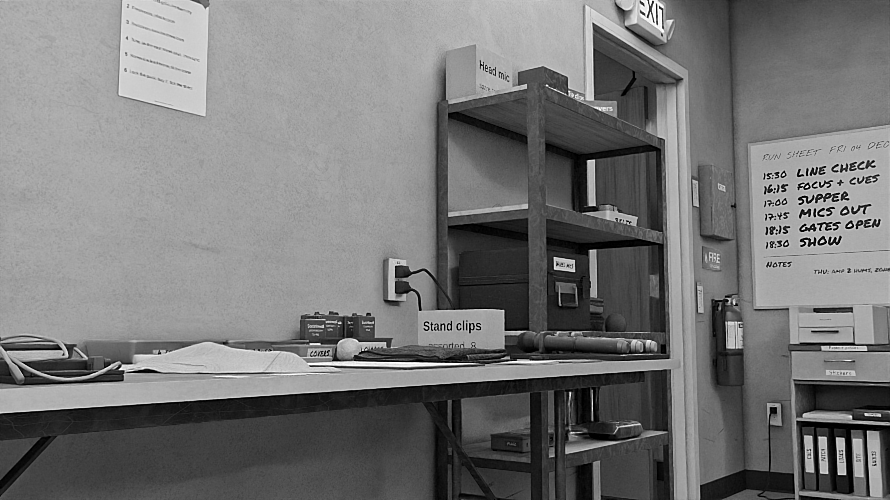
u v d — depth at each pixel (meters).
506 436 2.477
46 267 1.639
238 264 2.004
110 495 1.714
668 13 4.186
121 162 1.779
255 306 2.037
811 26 4.636
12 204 1.595
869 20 4.465
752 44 4.818
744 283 4.735
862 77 4.462
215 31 1.993
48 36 1.671
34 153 1.634
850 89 4.492
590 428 2.795
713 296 4.434
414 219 2.531
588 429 2.798
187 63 1.924
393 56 2.501
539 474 2.326
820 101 4.576
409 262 2.501
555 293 2.521
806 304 4.522
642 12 3.788
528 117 2.442
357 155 2.352
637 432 2.828
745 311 4.719
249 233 2.036
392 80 2.490
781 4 4.741
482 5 2.889
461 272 2.574
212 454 1.914
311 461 2.148
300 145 2.185
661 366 1.975
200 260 1.920
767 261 4.659
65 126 1.687
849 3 4.530
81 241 1.699
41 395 0.826
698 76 4.457
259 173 2.072
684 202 4.209
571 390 2.963
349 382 1.162
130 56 1.810
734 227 4.756
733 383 4.272
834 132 4.506
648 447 2.868
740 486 4.570
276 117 2.126
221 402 1.067
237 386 1.012
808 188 4.564
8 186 1.591
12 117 1.605
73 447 1.660
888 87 4.385
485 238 2.818
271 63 2.124
